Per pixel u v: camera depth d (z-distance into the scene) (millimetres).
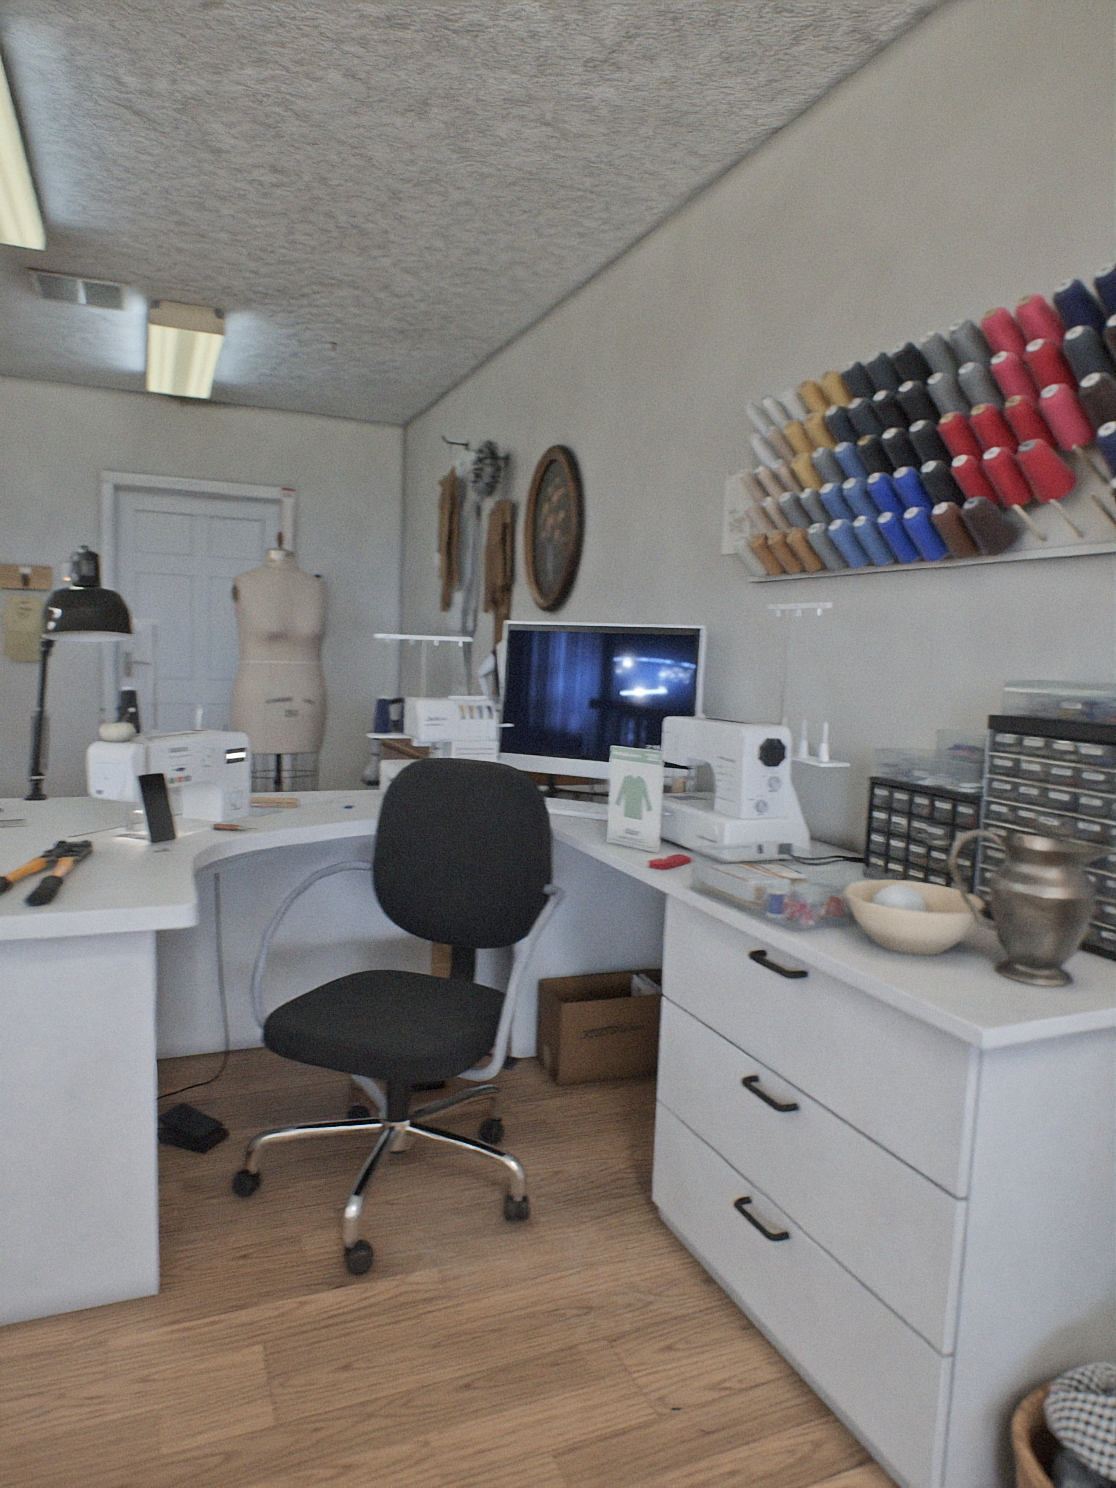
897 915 1445
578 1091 2624
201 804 2370
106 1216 1697
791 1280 1595
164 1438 1429
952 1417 1306
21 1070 1618
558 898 2112
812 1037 1543
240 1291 1764
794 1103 1578
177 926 1617
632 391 3303
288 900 2181
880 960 1459
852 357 2278
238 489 5777
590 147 2648
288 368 4933
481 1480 1380
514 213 3072
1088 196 1702
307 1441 1436
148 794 2085
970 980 1381
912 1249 1341
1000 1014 1250
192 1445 1419
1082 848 1399
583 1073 2670
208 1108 2448
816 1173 1535
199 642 5868
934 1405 1303
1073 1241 1367
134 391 5506
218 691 5941
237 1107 2460
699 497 2910
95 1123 1674
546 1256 1903
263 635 4316
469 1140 2038
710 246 2843
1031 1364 1360
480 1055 1931
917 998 1299
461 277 3627
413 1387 1550
